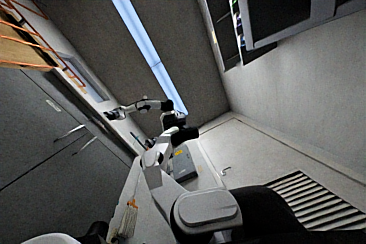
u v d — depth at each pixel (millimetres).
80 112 637
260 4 545
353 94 691
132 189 1347
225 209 294
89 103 700
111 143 739
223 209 295
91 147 589
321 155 1006
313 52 761
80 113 634
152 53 1812
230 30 1135
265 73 1192
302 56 828
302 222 779
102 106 1625
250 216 295
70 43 1684
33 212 317
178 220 293
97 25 1631
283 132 1382
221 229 266
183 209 309
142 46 1756
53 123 480
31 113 428
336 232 184
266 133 1483
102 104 1649
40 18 1378
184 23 1726
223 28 1122
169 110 1131
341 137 859
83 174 488
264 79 1243
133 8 1569
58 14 1538
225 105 2433
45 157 401
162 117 1113
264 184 1043
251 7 547
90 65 1842
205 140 2048
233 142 1665
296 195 888
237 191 367
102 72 1906
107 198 531
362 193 734
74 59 1621
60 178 410
